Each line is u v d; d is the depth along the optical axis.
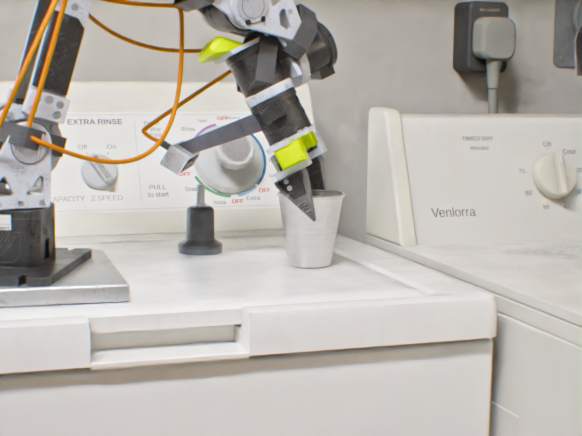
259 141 1.607
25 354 0.975
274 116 1.221
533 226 1.474
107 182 1.499
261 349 1.048
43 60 1.087
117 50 1.653
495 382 1.179
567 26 1.895
